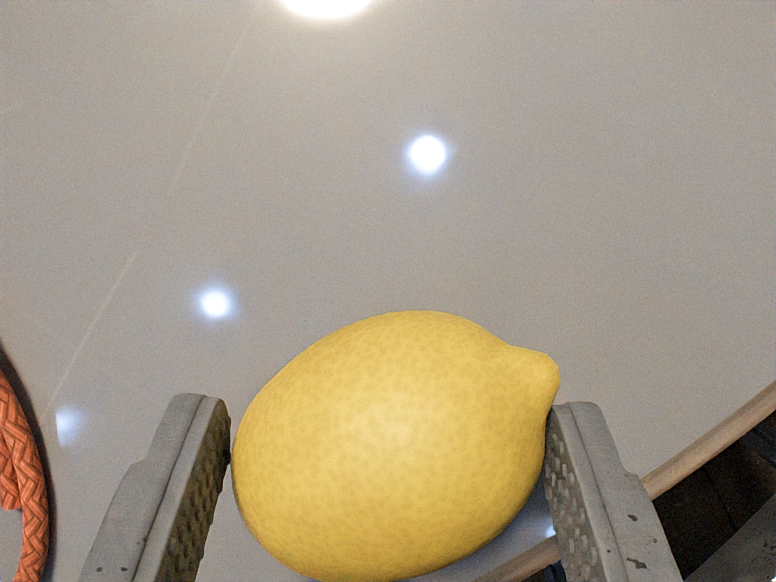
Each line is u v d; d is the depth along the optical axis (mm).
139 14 174
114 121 179
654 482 179
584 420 110
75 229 184
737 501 1090
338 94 172
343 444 97
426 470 94
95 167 181
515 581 187
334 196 175
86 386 189
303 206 176
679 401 172
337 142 173
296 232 177
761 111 160
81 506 195
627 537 85
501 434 98
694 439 173
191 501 97
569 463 103
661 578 77
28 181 184
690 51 160
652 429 174
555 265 171
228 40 173
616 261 170
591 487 96
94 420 190
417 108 170
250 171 176
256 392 184
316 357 111
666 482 179
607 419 175
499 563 183
